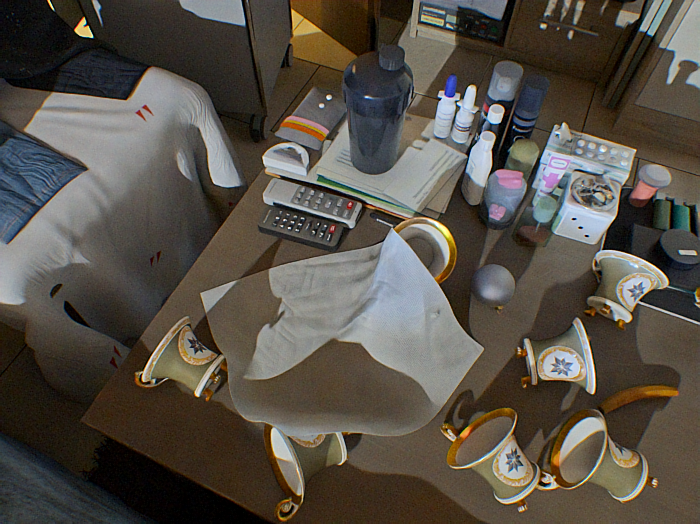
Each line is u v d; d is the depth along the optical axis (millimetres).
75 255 816
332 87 1692
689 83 1370
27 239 761
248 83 1403
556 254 799
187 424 661
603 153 797
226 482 623
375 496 615
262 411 657
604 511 606
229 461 636
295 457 555
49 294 814
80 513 593
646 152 1534
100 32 1339
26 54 917
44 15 959
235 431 656
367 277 748
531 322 737
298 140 883
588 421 618
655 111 1467
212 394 667
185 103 951
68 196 802
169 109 926
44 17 961
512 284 714
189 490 1032
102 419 664
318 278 775
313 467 578
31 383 1157
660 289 761
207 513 990
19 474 616
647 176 787
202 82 1424
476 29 1713
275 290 764
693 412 668
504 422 607
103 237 869
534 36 1648
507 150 873
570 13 1549
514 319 739
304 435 556
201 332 729
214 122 1014
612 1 1498
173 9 1252
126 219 908
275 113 1626
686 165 1505
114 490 1015
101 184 832
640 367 701
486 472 570
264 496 615
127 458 1044
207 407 672
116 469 1054
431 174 852
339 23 1740
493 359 707
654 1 1359
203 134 1014
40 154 847
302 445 577
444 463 635
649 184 785
